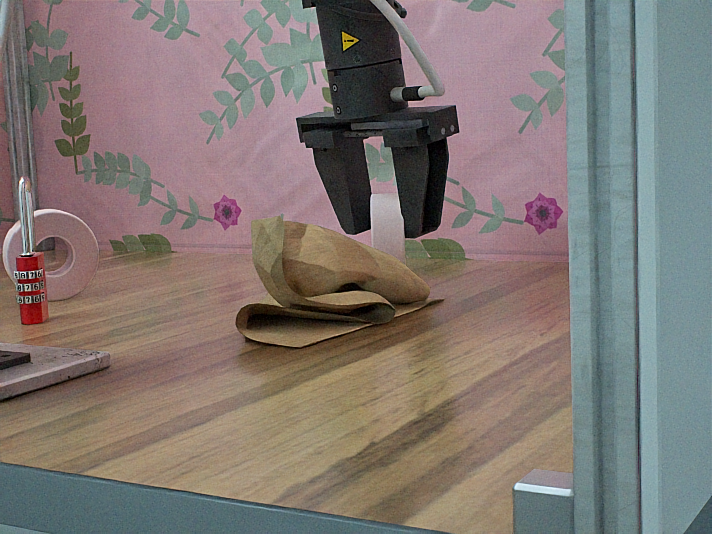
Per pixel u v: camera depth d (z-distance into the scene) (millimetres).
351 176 897
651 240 314
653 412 320
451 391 537
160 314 791
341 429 481
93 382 591
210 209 1135
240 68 1094
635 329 320
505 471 416
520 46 952
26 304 771
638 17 307
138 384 581
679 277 334
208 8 1103
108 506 430
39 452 468
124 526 428
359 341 665
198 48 1116
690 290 346
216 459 447
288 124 1076
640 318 319
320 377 578
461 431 470
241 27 1087
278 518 391
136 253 1169
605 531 337
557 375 559
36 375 576
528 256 973
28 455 464
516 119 962
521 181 967
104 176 1198
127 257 1138
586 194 321
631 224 316
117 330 737
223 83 1107
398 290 754
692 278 347
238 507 399
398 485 406
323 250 730
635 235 316
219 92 1110
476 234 995
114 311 812
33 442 483
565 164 946
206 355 645
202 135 1128
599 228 325
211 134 1122
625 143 314
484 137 979
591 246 323
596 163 323
